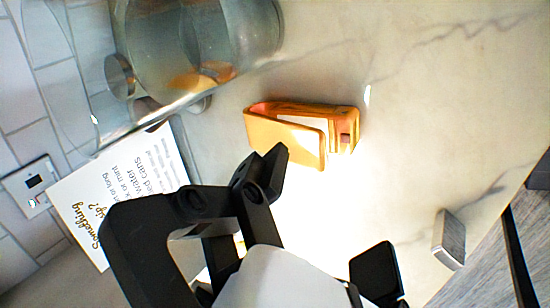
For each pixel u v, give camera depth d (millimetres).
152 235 63
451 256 192
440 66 183
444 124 202
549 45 133
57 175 375
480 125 183
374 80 220
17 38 274
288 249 410
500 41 148
